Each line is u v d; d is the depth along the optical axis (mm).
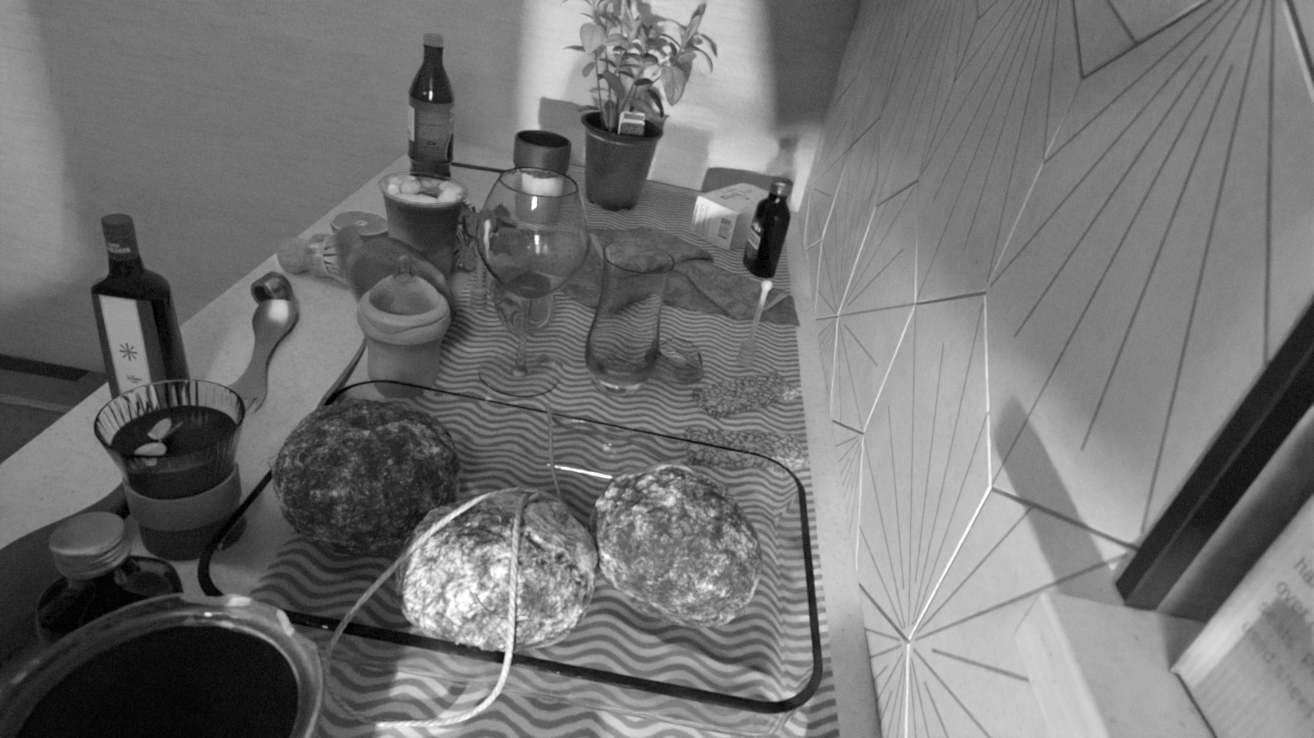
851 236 952
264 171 1476
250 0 1318
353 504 524
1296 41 289
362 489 524
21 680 330
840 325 913
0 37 1386
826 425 856
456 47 1330
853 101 1116
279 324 820
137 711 389
